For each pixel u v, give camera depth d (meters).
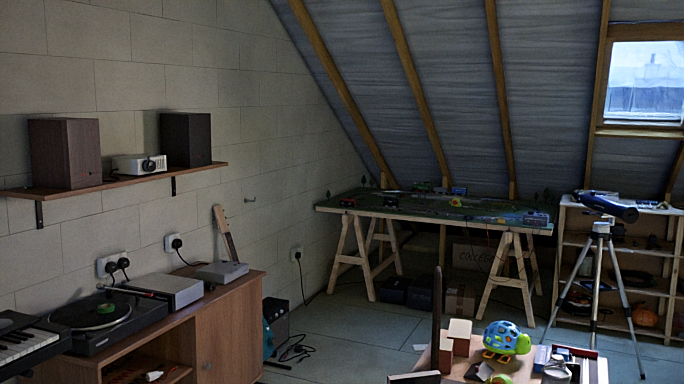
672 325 4.004
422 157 5.148
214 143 3.269
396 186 5.797
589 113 3.958
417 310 4.404
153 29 2.742
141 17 2.663
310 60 4.186
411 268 5.452
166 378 2.449
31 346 1.781
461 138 4.681
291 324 4.104
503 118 4.098
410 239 6.224
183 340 2.562
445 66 3.862
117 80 2.558
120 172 2.475
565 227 4.409
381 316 4.275
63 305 2.386
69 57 2.314
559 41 3.385
